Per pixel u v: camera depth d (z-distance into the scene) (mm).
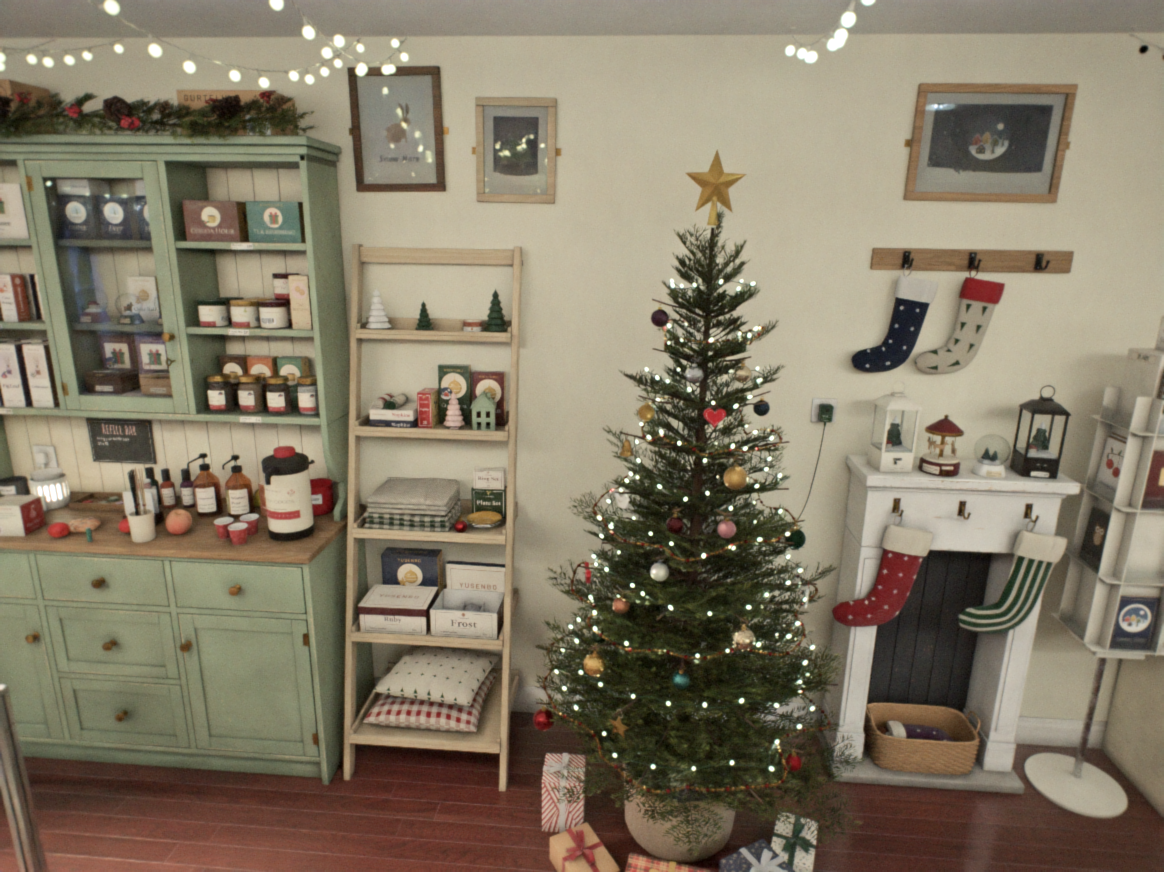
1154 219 2262
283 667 2386
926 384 2447
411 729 2545
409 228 2451
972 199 2268
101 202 2340
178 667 2414
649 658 2130
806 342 2443
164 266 2300
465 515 2629
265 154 2187
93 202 2357
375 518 2485
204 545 2316
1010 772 2547
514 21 2120
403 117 2350
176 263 2294
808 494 2513
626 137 2323
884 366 2386
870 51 2206
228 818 2337
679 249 2399
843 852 2244
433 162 2379
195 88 2389
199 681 2418
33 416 2711
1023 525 2325
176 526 2364
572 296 2466
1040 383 2417
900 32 2169
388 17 2101
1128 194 2250
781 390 2491
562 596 2758
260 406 2452
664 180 2347
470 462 2649
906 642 2664
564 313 2483
